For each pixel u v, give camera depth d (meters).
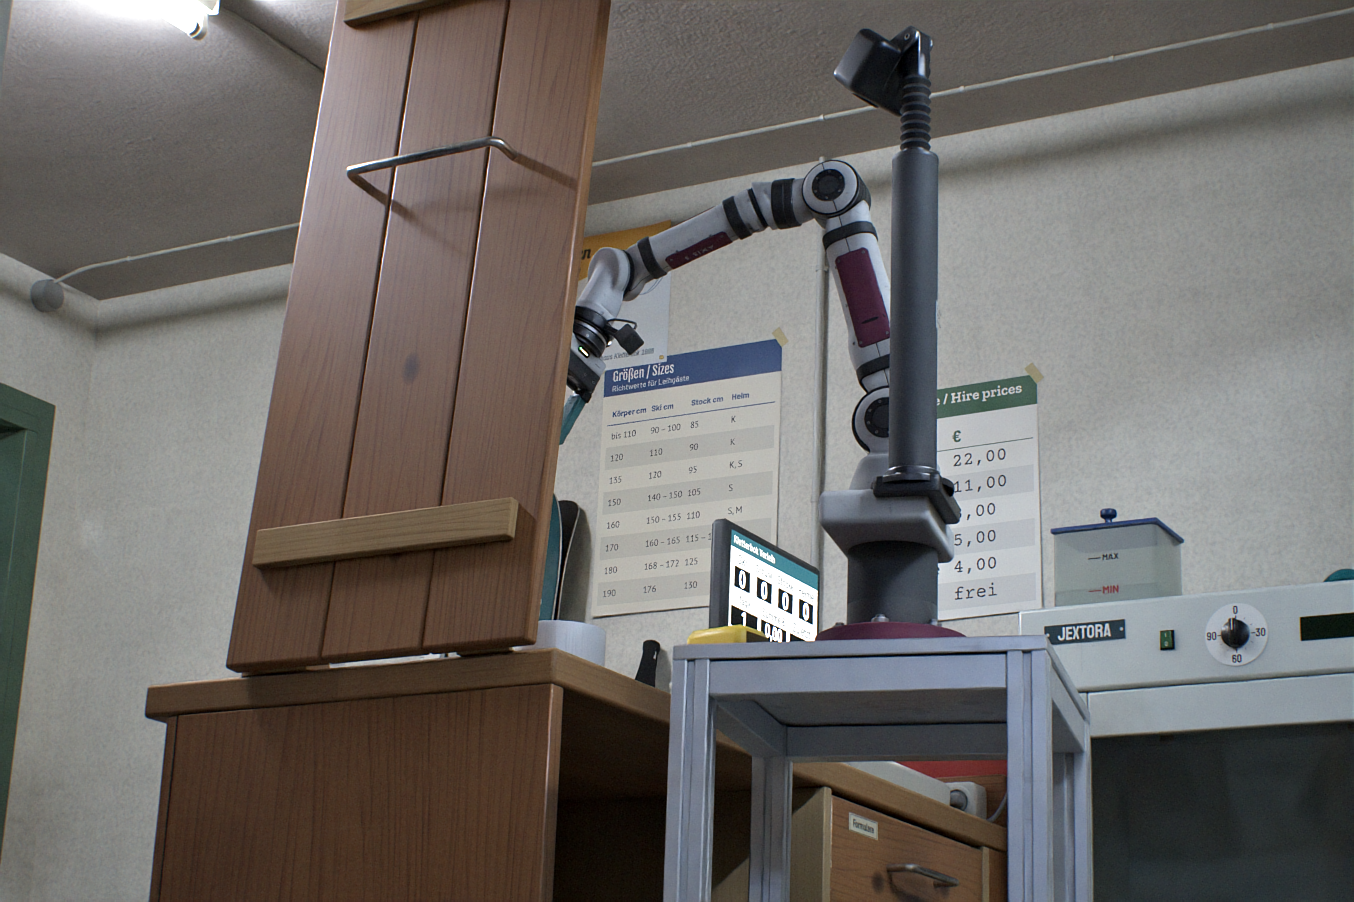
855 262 2.771
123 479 5.408
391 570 2.727
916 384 2.597
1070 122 4.476
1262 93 4.301
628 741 2.905
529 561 2.636
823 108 4.506
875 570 2.626
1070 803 2.704
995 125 4.549
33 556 5.319
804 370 4.608
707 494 4.633
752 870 2.770
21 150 4.815
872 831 3.264
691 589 4.589
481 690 2.639
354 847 2.663
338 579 2.761
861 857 3.225
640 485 4.716
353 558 2.762
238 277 5.410
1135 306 4.305
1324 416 4.075
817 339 4.591
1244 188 4.266
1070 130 4.471
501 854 2.566
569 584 4.735
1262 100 4.297
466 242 2.867
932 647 2.432
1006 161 4.520
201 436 5.329
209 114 4.625
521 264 2.810
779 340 4.654
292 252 5.282
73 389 5.497
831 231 2.791
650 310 4.823
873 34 2.733
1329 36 4.166
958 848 3.516
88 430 5.506
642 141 4.672
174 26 4.282
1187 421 4.194
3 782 5.162
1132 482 4.213
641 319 4.827
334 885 2.662
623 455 4.757
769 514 4.553
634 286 2.881
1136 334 4.289
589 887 3.283
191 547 5.250
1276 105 4.281
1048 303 4.392
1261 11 4.090
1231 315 4.210
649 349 4.798
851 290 2.762
